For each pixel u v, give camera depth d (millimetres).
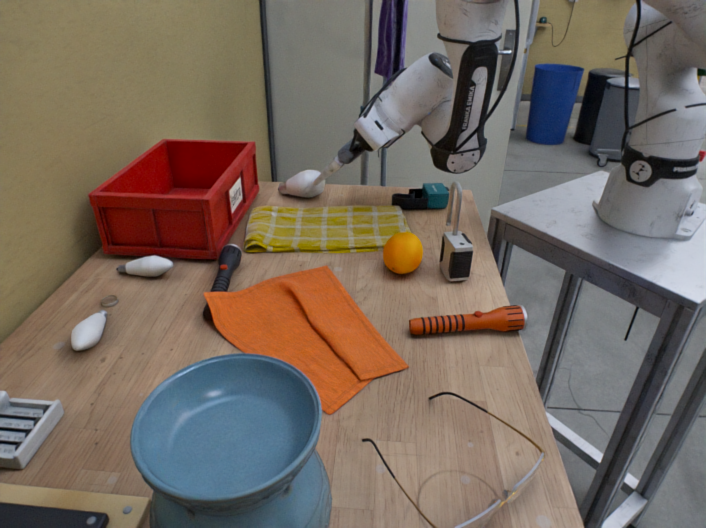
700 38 701
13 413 539
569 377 1854
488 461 506
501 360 638
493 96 1987
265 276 805
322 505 369
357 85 2045
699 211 952
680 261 802
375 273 817
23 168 695
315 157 2231
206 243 816
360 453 513
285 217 981
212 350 649
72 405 564
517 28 762
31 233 719
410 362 633
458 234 796
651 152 829
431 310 730
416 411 563
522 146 4282
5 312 675
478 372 619
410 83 862
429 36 1911
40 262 741
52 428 531
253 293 760
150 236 826
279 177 2306
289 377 384
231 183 883
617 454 899
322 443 524
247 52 1767
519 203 994
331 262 845
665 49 776
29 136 704
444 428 543
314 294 759
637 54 824
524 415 559
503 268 1024
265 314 714
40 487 461
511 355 647
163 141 1025
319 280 793
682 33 728
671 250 834
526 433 537
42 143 732
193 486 324
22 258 703
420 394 586
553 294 2330
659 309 754
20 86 680
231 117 1626
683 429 1137
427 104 875
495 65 772
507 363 633
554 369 1438
